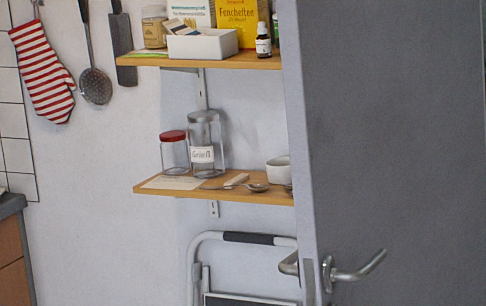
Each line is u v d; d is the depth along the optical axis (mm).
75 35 3526
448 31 2808
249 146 3383
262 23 3065
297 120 2268
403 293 2696
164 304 3678
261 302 3446
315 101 2286
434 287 2845
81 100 3586
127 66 3463
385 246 2598
